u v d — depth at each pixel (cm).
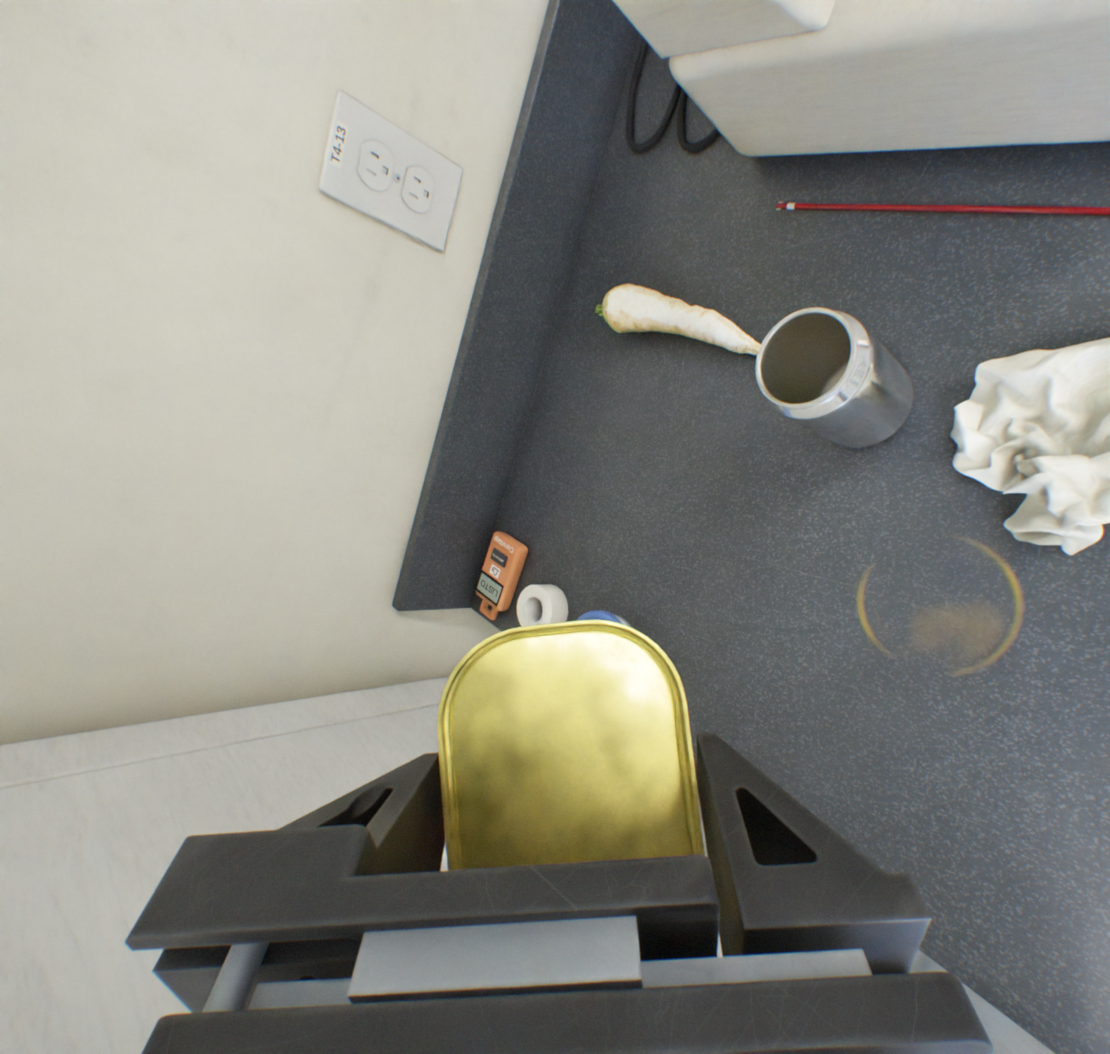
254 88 41.1
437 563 66.0
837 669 43.7
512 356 62.4
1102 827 33.8
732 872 11.2
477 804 13.5
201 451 47.3
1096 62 28.5
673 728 13.9
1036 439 35.1
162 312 42.2
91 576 45.3
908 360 41.4
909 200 41.7
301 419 51.7
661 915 8.5
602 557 58.8
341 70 44.1
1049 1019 35.1
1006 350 37.7
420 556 64.0
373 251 50.5
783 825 12.0
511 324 60.8
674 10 35.0
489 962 8.2
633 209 57.9
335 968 9.2
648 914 8.5
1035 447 35.2
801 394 42.5
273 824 44.3
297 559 56.3
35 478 40.9
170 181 39.9
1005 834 36.8
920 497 40.5
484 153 53.9
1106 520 32.0
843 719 43.3
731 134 45.5
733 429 50.0
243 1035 7.5
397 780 13.0
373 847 10.1
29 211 36.0
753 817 13.0
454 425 60.6
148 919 8.9
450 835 13.2
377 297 52.2
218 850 9.7
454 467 62.6
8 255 36.0
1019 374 35.4
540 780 13.6
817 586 44.9
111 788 42.9
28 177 35.4
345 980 8.7
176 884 9.3
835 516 44.2
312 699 60.4
